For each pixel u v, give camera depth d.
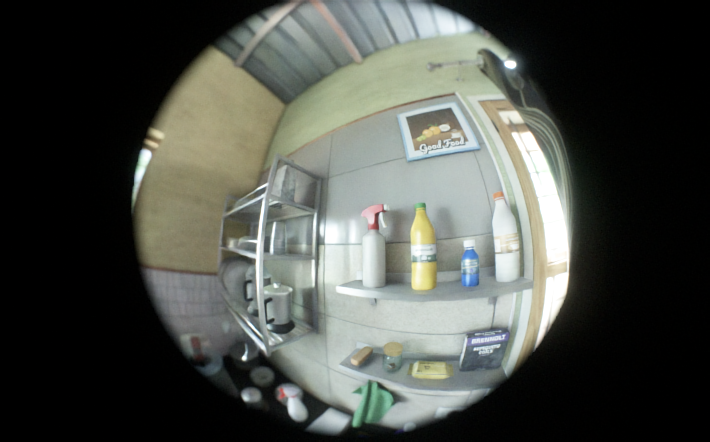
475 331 0.252
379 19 0.511
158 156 0.338
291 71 0.982
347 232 0.542
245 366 0.459
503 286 0.187
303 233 0.658
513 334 0.181
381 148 0.553
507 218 0.228
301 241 0.654
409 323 0.358
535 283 0.193
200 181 0.652
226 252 0.791
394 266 0.430
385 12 0.440
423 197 0.434
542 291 0.169
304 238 0.648
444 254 0.366
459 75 0.405
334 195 0.614
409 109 0.529
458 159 0.395
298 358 0.513
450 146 0.405
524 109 0.202
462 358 0.209
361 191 0.552
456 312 0.302
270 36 0.556
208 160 0.697
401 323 0.369
